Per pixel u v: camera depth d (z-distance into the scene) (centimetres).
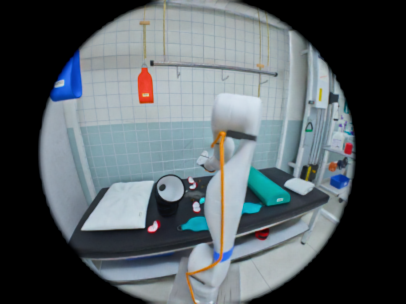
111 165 123.0
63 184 94.4
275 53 130.7
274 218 79.2
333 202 162.5
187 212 84.9
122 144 120.5
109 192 89.5
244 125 27.8
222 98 28.0
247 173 29.7
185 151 137.2
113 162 122.7
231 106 27.4
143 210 77.1
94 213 70.9
